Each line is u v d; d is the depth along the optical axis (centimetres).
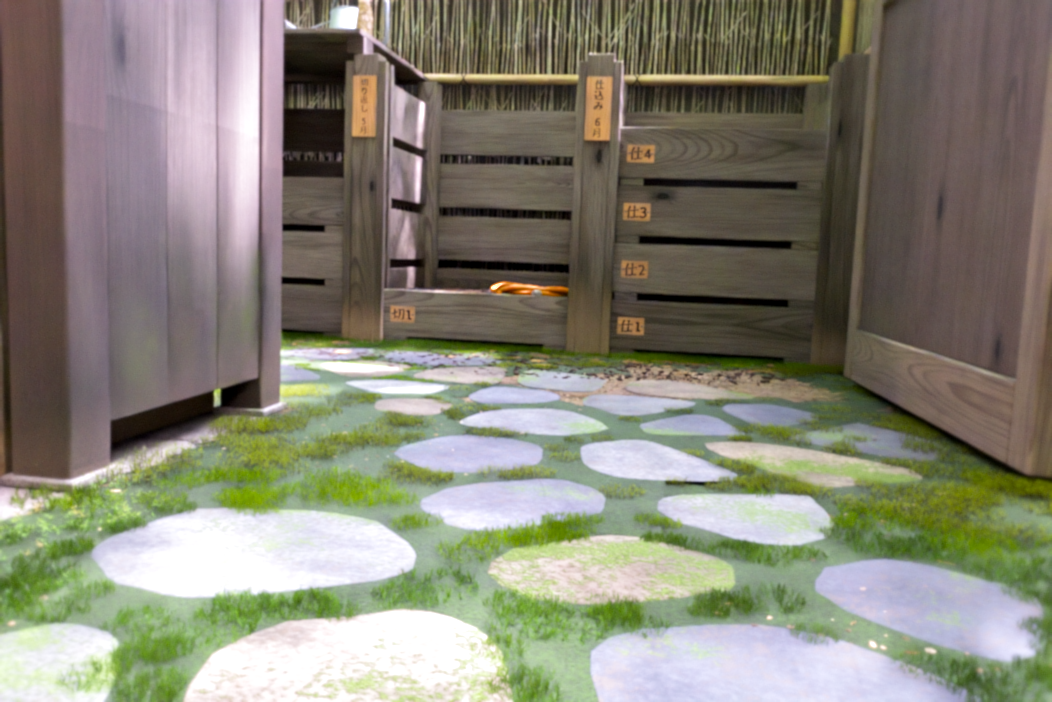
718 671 57.2
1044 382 106.2
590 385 180.2
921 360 147.4
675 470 111.0
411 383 173.5
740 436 131.6
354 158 240.1
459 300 241.8
